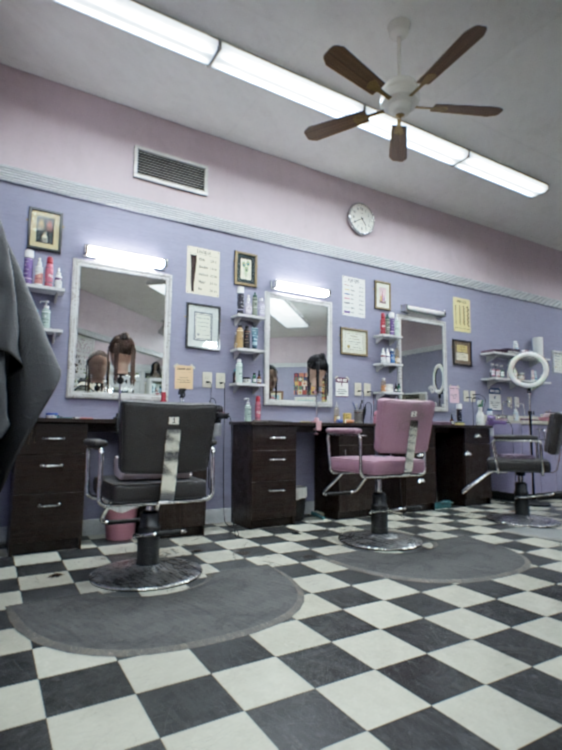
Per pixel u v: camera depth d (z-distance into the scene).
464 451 5.014
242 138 4.337
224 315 4.203
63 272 3.573
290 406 4.463
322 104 3.765
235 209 4.348
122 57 3.411
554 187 5.166
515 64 3.442
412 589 2.397
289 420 4.445
